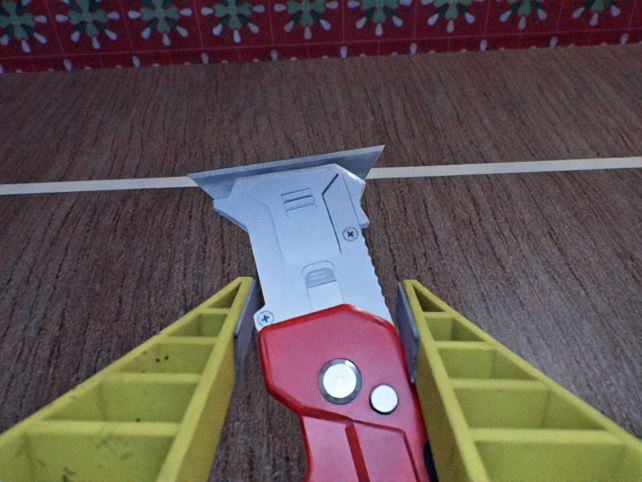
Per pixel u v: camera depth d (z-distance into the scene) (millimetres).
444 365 108
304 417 120
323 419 120
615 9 491
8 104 455
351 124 396
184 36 500
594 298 242
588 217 291
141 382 93
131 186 337
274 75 483
